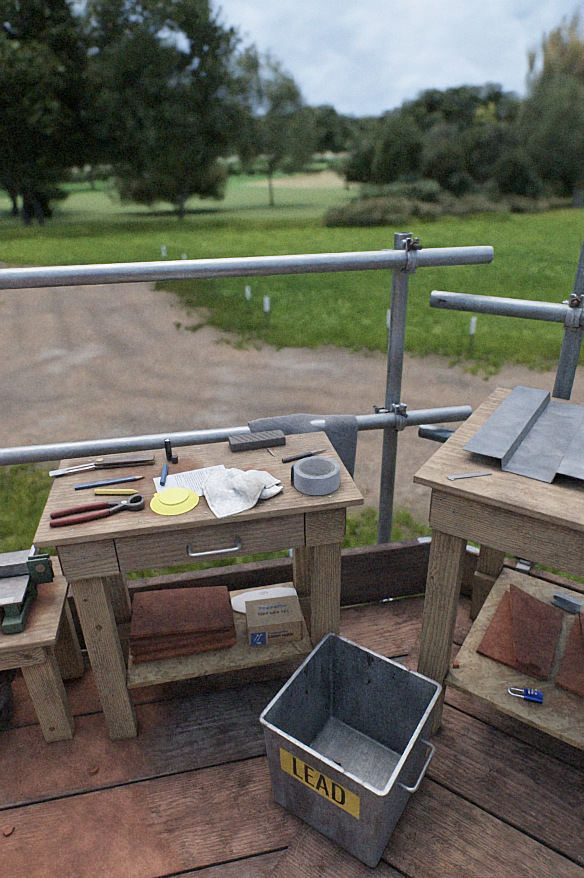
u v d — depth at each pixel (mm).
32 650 1342
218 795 1385
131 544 1233
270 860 1254
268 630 1528
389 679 1388
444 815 1333
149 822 1331
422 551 1917
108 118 40862
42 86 37193
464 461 1230
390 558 1901
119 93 37789
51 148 40548
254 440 1510
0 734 1545
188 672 1474
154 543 1244
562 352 1549
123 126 42737
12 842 1298
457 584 1286
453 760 1453
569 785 1389
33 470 7958
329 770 1160
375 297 17410
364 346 12820
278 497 1300
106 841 1296
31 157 40958
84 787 1409
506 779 1406
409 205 40770
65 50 39957
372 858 1213
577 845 1269
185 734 1534
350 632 1852
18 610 1344
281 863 1249
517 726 1536
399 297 1619
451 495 1166
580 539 1044
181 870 1240
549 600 1657
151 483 1368
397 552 1896
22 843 1296
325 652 1451
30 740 1527
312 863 1247
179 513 1246
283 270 1464
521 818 1323
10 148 41045
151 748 1499
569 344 1525
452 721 1553
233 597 1724
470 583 1969
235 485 1286
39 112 37447
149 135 37679
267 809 1353
